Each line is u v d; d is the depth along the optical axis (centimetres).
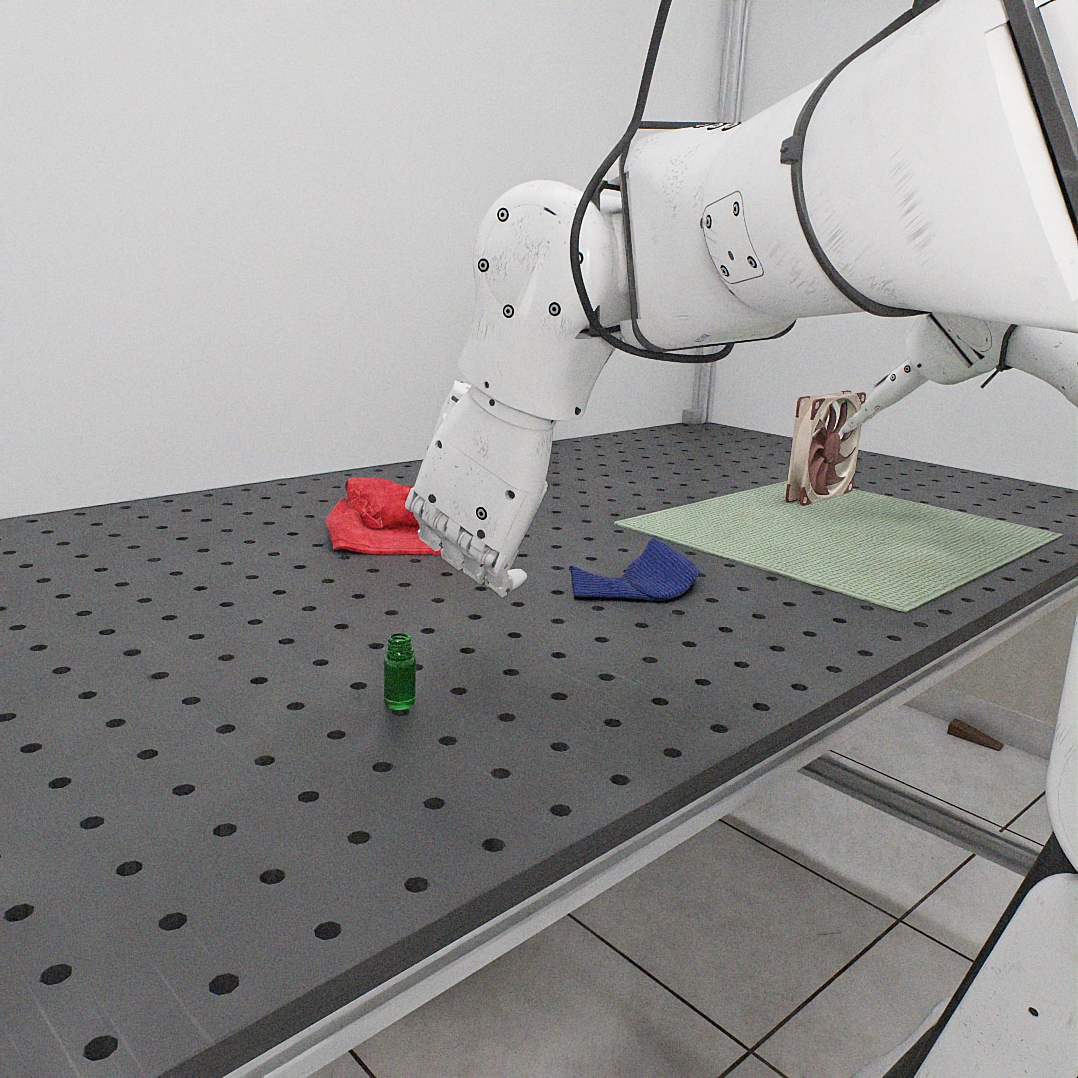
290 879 46.7
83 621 77.0
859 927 165.3
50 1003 38.6
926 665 83.1
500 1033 139.5
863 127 24.7
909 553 104.3
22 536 98.0
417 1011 142.9
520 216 46.2
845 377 164.0
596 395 165.6
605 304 48.1
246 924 43.5
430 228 133.3
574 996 147.1
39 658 69.9
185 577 88.1
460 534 58.3
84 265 103.2
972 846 156.8
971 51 20.1
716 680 71.1
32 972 40.2
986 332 84.8
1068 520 122.5
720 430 177.7
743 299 36.5
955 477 145.5
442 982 47.5
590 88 147.7
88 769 55.6
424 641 75.9
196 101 107.3
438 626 79.1
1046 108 18.7
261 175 114.5
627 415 172.7
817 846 187.9
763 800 203.2
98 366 106.8
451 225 135.6
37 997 38.8
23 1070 35.4
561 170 147.6
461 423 55.1
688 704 67.0
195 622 77.8
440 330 138.8
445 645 75.3
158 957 41.3
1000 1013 70.2
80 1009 38.3
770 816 197.4
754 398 178.1
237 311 116.5
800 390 170.8
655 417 178.5
